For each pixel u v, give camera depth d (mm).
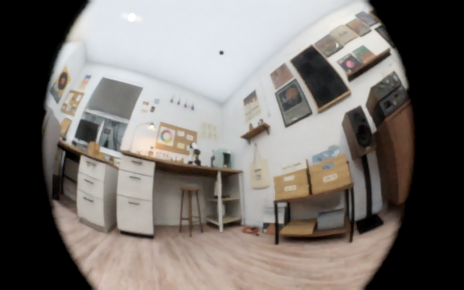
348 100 643
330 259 237
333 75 764
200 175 1951
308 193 681
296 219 964
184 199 1669
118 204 628
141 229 703
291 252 546
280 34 1312
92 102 836
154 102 1804
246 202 1682
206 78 2256
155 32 1078
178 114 2105
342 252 209
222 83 2424
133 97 1526
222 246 878
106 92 1085
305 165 886
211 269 493
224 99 2912
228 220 1448
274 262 494
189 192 1335
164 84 2055
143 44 1175
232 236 1141
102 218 390
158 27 1019
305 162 892
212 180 2145
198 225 1583
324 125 914
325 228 501
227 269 498
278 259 516
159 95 1915
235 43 1569
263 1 822
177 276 350
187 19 1062
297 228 712
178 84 2284
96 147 578
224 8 979
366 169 359
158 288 188
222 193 2185
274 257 559
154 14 775
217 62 1921
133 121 1440
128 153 862
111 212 604
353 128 469
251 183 1653
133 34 892
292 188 813
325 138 891
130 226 631
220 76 2242
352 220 291
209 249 805
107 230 402
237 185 1947
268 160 1517
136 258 344
